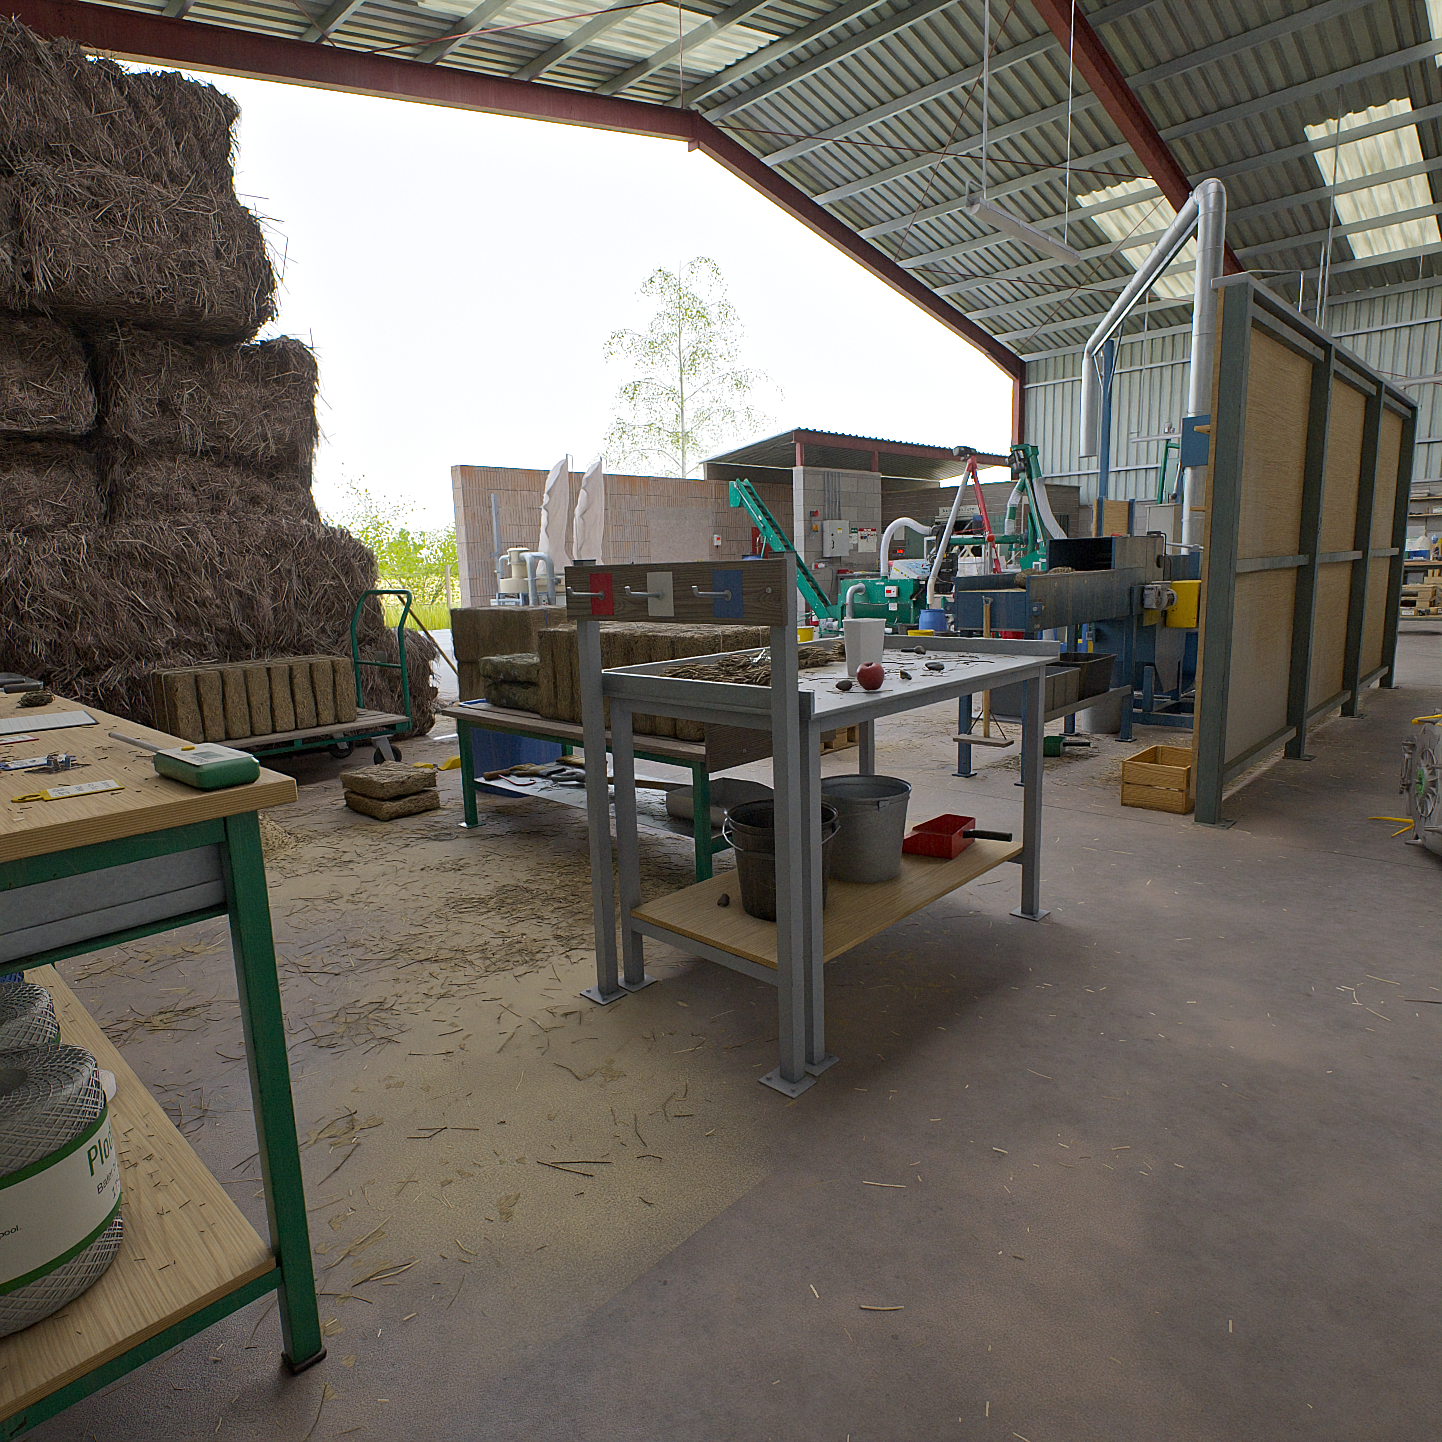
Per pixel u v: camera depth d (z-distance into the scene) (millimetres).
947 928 2698
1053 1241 1460
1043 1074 1927
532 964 2546
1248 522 3833
